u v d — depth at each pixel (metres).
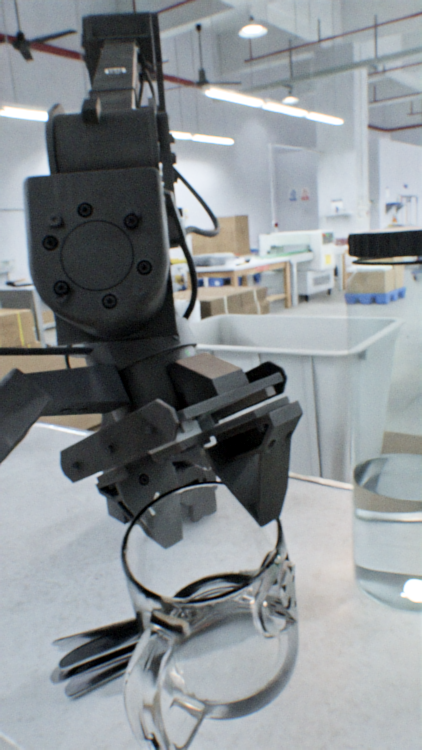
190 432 0.277
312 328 1.124
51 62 8.329
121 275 0.251
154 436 0.275
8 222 7.968
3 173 7.847
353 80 10.097
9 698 0.372
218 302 4.654
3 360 1.763
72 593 0.477
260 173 13.077
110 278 0.251
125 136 0.320
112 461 0.303
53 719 0.353
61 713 0.357
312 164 13.014
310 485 0.637
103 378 0.299
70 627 0.435
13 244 8.059
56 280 0.249
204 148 11.356
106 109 0.385
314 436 0.882
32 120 8.149
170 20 8.703
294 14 8.675
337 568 0.482
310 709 0.346
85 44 0.625
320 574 0.476
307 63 13.664
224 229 10.925
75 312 0.248
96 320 0.249
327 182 10.802
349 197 10.629
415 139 18.982
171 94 10.455
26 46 6.414
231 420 0.274
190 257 0.326
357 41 9.981
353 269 7.951
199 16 8.411
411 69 12.407
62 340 0.295
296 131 14.257
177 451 0.271
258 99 7.526
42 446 0.823
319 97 10.511
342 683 0.363
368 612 0.426
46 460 0.769
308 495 0.614
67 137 0.319
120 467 0.354
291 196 13.487
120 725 0.345
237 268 6.953
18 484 0.700
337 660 0.382
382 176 12.354
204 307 4.622
